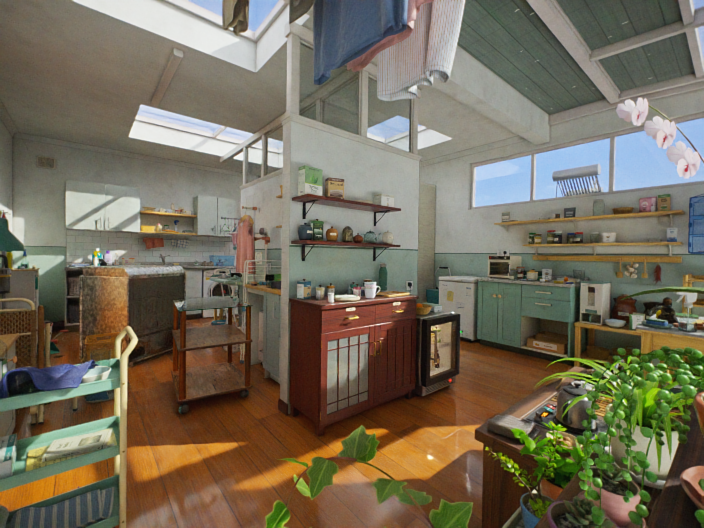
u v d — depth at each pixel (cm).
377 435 202.1
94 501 128.3
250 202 439.5
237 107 358.6
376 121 390.0
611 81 318.7
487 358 360.4
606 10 229.2
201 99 341.3
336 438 198.1
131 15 229.8
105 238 511.1
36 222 461.5
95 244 503.3
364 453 32.2
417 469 170.4
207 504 144.4
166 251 565.8
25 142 452.8
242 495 150.1
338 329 204.5
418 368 255.3
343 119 385.8
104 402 240.6
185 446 187.4
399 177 295.4
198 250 599.2
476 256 480.0
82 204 470.1
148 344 332.9
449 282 448.1
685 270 313.1
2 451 107.8
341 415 207.6
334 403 204.6
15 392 110.9
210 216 583.8
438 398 256.4
